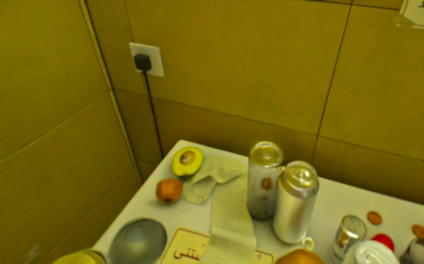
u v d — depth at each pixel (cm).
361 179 67.6
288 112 63.1
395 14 45.0
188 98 70.8
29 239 64.7
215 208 54.1
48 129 61.1
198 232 50.1
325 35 50.4
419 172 61.1
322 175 71.1
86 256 35.3
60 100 62.4
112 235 49.0
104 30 66.6
